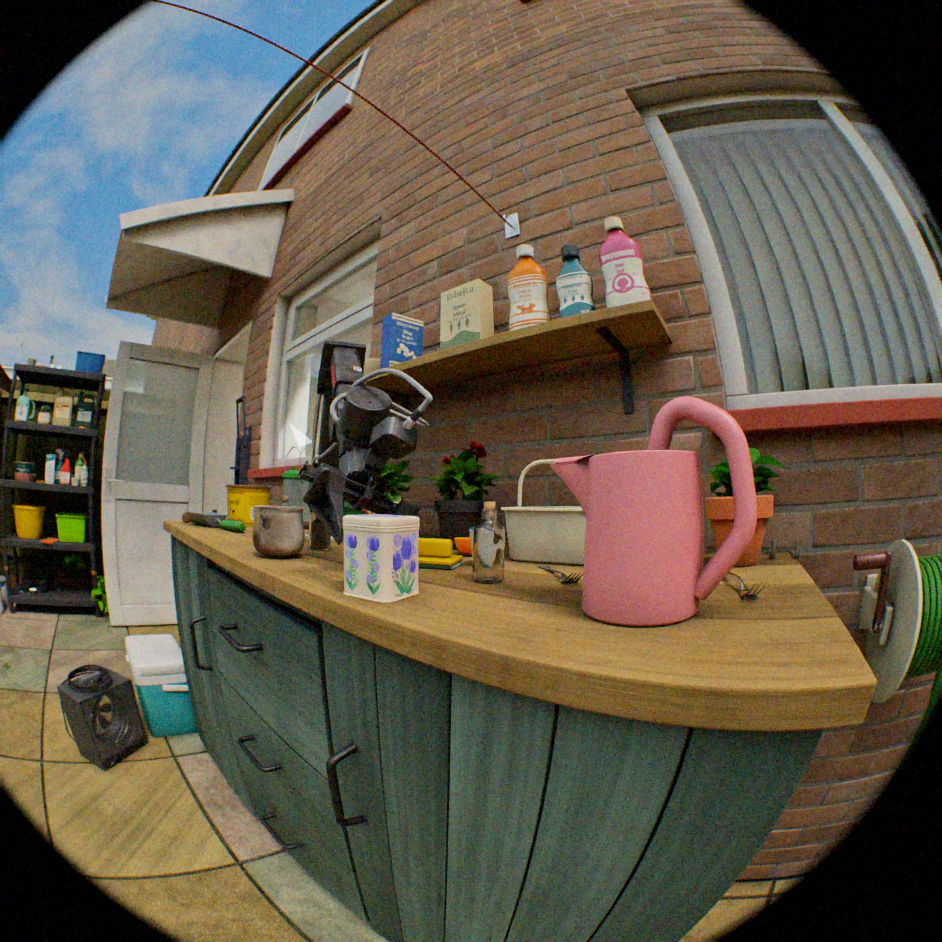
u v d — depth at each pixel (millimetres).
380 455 514
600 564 313
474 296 898
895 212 282
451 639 285
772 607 262
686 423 672
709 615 281
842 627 168
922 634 168
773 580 351
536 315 780
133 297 2148
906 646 184
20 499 1953
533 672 236
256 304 2187
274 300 1982
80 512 2453
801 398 568
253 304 2237
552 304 882
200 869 448
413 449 496
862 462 418
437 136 1217
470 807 279
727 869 111
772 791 121
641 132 695
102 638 1728
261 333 2050
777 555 496
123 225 1297
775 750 133
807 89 328
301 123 2412
